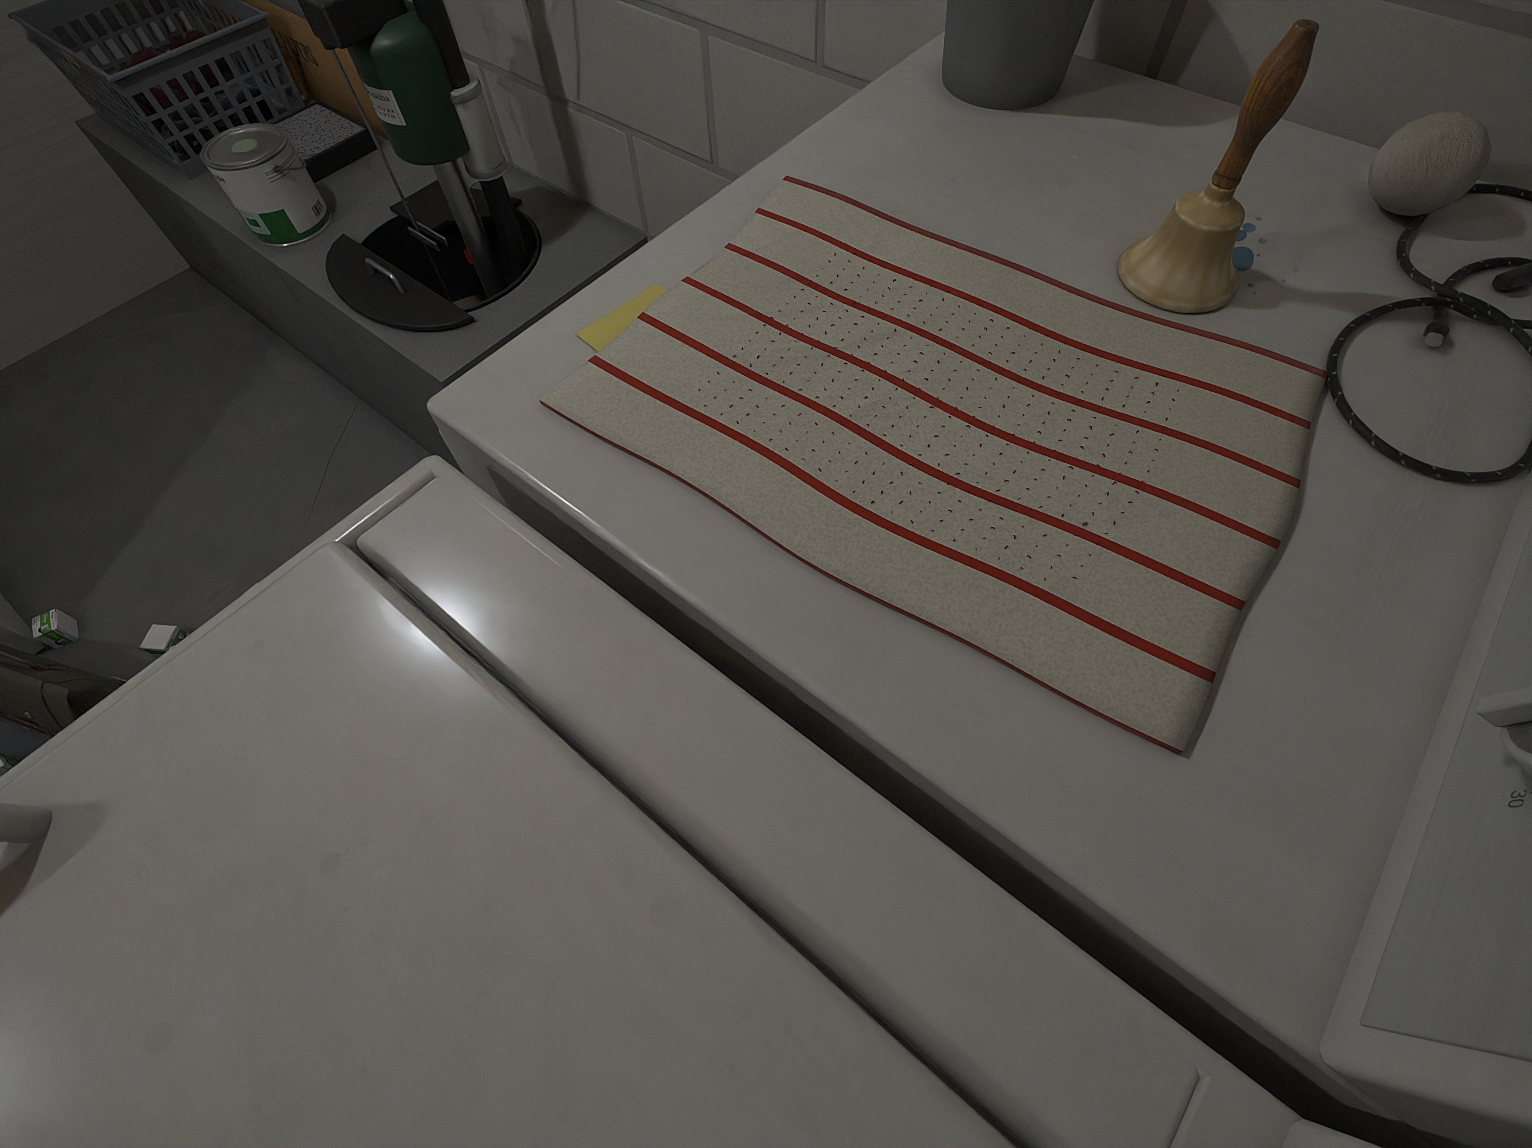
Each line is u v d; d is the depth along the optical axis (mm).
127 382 1818
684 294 530
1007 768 353
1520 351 488
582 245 1409
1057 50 622
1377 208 572
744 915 306
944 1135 265
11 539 1576
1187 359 485
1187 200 491
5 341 1832
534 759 342
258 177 1322
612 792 335
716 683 380
